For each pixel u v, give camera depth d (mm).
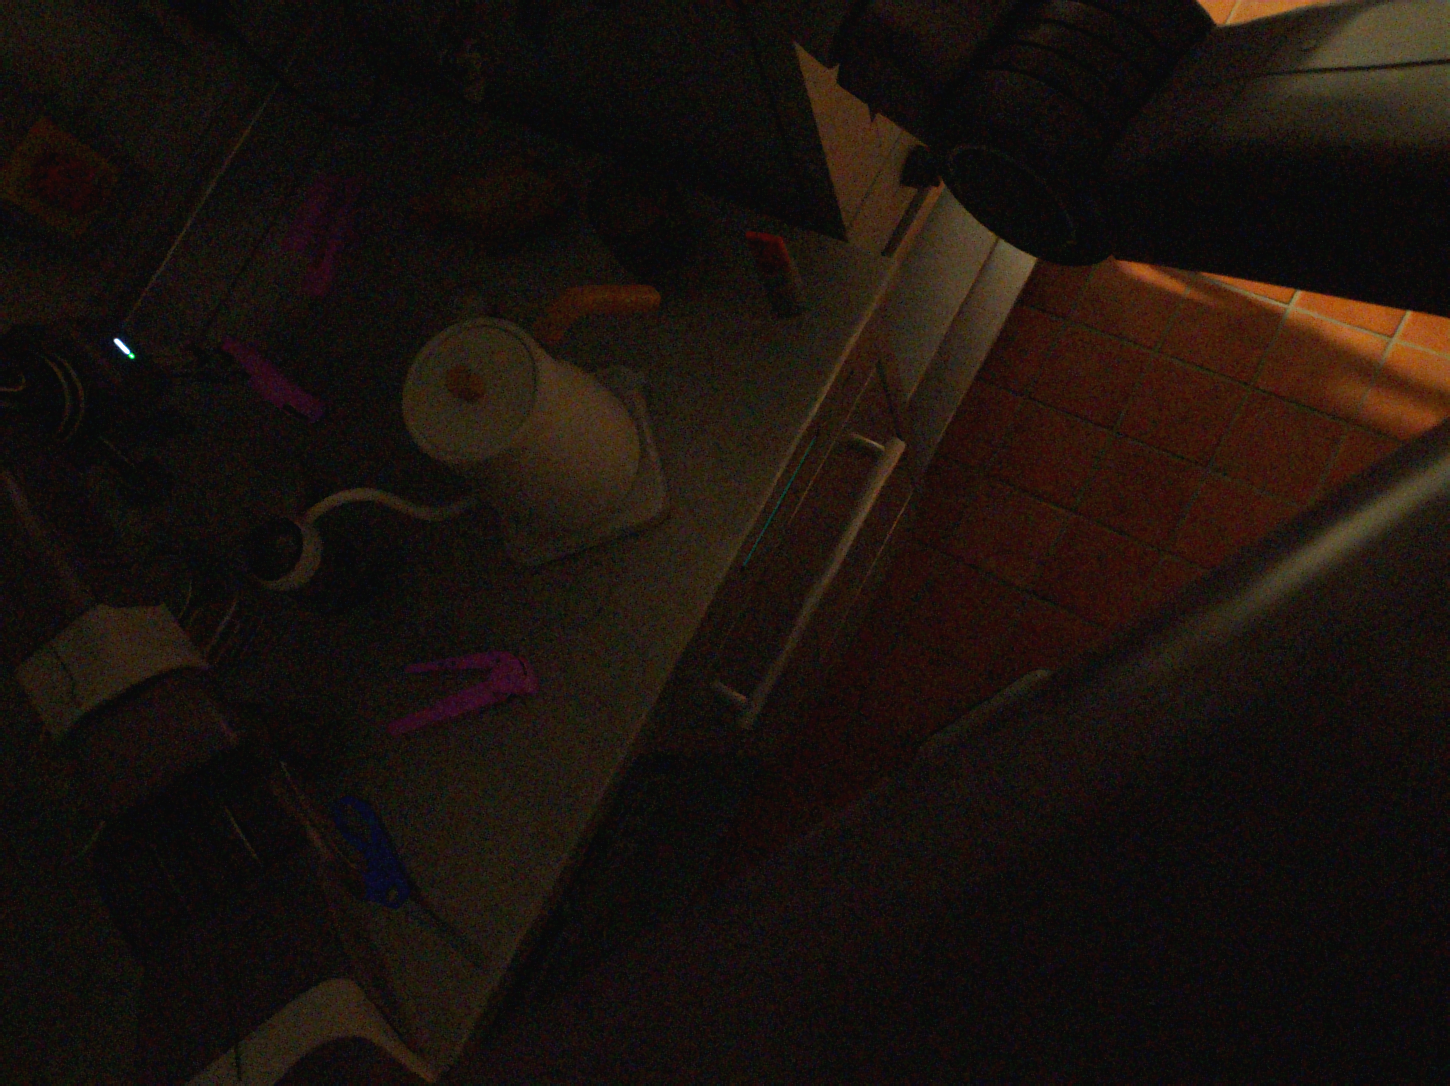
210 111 958
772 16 452
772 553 1046
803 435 829
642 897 1609
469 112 1011
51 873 918
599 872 1299
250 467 944
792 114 766
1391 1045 102
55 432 598
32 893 917
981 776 122
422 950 803
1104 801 115
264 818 444
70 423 600
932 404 1637
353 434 950
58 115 794
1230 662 116
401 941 810
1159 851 112
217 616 918
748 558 972
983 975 113
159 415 787
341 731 873
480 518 889
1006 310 1643
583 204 944
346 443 950
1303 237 320
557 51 865
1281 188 308
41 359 591
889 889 119
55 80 841
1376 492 121
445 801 830
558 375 710
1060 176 380
